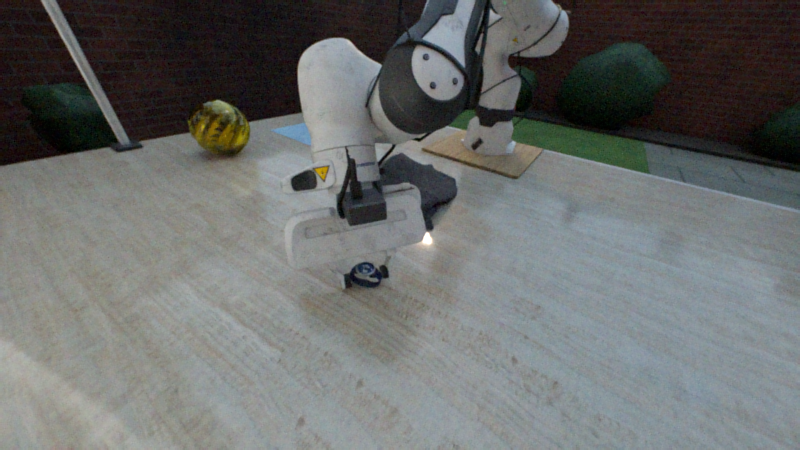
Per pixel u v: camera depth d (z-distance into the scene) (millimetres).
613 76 3714
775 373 325
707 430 271
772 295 435
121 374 282
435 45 256
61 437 237
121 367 287
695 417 280
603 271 459
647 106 3803
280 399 271
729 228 602
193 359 299
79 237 452
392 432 254
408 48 256
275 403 268
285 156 794
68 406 256
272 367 296
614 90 3763
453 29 273
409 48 255
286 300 371
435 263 450
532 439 256
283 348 315
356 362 306
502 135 850
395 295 389
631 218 613
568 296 407
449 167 798
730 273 474
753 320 390
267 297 373
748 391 305
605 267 467
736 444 262
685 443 261
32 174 618
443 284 413
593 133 3972
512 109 820
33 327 318
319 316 353
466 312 372
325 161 322
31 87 1552
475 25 288
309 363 302
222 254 438
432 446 247
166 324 331
